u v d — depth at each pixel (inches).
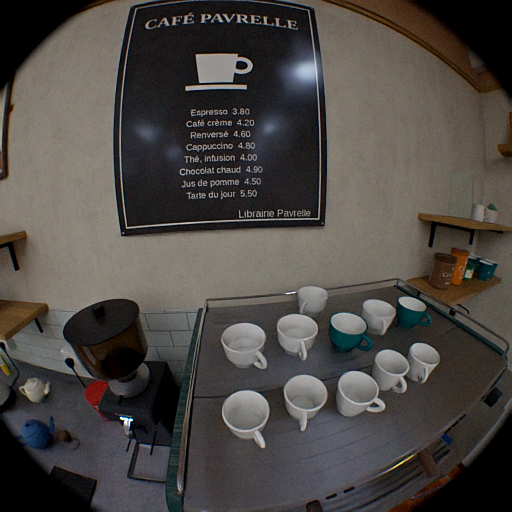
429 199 23.52
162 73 14.08
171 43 12.90
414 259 26.35
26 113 11.58
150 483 12.26
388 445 5.98
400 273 26.62
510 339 18.50
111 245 19.29
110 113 14.85
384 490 8.65
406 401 8.17
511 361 16.95
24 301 18.85
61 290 19.63
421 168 21.77
